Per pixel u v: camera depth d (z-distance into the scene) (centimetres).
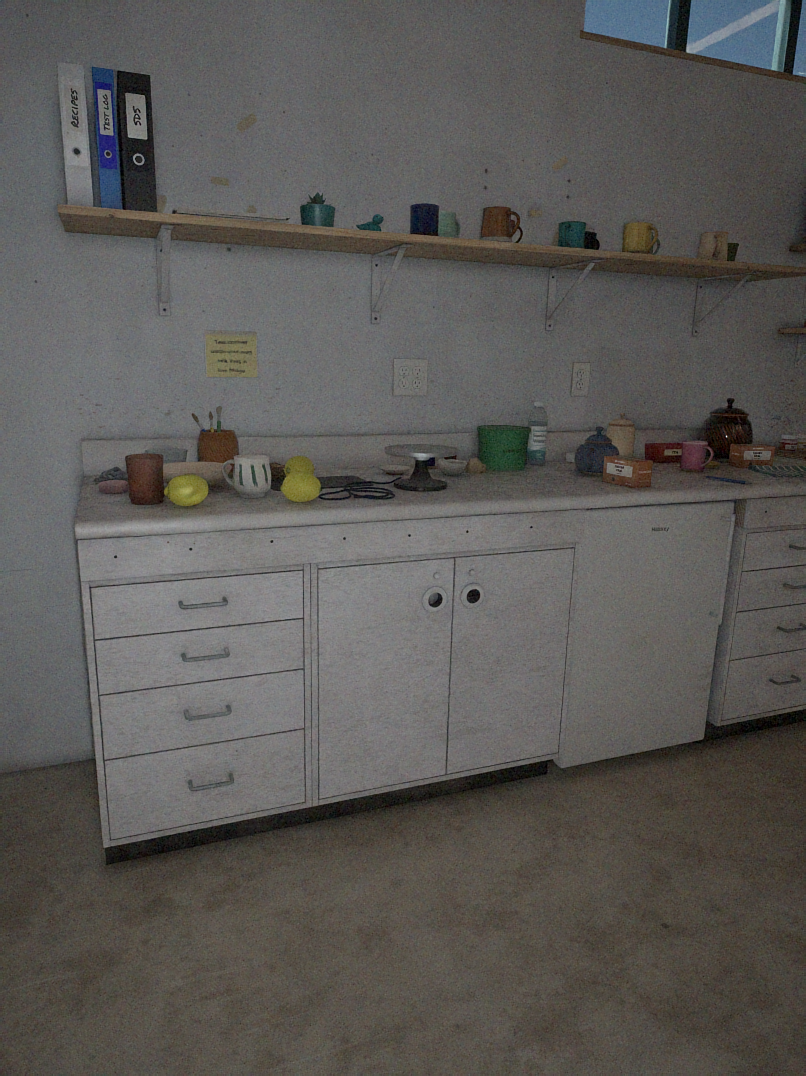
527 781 220.3
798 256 279.6
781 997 147.2
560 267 240.1
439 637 190.8
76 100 163.9
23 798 206.4
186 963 152.1
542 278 244.0
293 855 185.5
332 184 213.6
